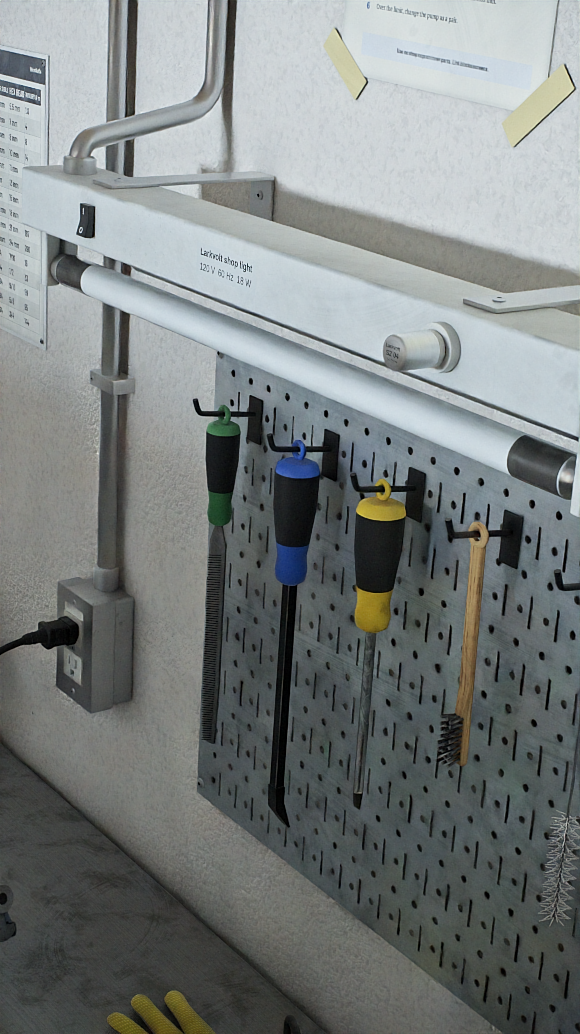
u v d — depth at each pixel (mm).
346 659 1332
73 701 1774
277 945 1522
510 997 1264
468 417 986
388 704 1328
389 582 1220
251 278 1098
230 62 1361
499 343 918
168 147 1455
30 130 1645
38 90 1619
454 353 943
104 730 1727
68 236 1286
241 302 1112
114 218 1226
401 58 1191
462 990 1279
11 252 1718
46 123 1617
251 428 1384
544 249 1110
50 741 1835
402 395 1028
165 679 1608
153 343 1527
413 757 1282
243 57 1346
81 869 1679
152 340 1528
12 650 1876
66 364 1667
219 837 1574
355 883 1372
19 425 1772
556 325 921
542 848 1178
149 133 1338
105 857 1702
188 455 1510
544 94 1085
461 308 947
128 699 1665
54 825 1754
